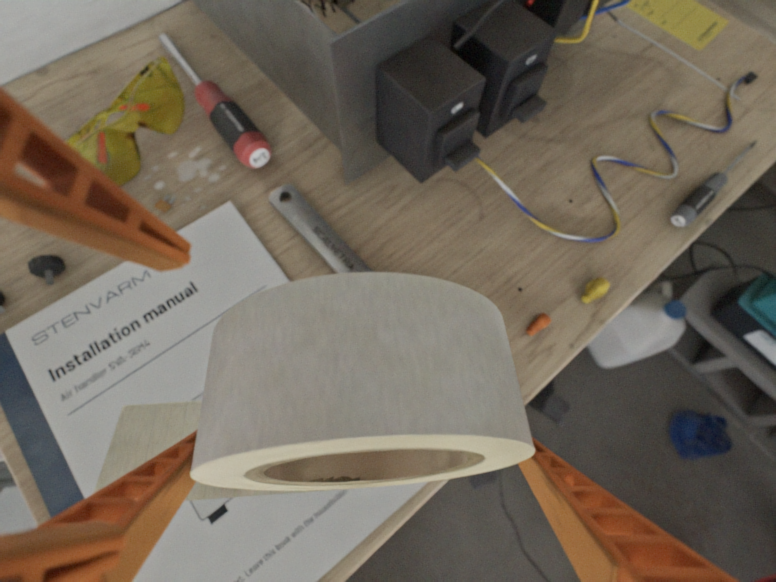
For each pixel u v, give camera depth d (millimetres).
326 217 366
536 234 367
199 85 384
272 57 373
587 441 1124
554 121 415
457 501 1060
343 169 385
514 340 331
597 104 425
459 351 93
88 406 299
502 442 92
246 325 98
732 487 1095
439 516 1046
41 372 306
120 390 304
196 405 169
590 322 339
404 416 80
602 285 340
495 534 1036
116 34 436
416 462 138
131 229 67
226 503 280
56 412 297
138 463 157
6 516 884
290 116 405
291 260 350
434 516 1045
